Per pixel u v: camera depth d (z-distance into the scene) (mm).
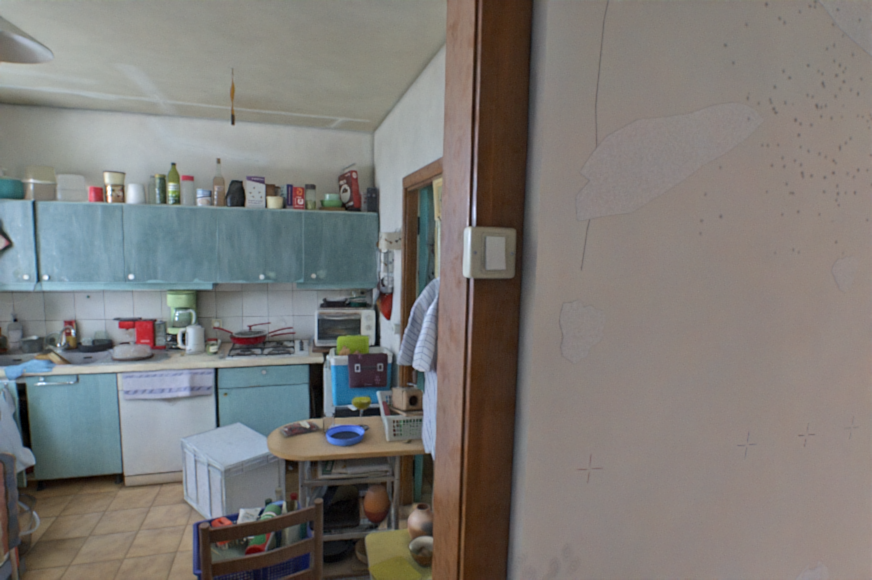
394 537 1949
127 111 3409
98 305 3505
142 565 2416
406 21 1921
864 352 814
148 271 3280
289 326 3941
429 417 2133
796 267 738
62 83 2765
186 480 3016
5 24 1125
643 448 686
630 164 623
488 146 601
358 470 2147
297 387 3434
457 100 653
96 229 3156
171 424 3203
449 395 698
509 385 647
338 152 3907
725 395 723
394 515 2227
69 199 3379
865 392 827
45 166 3311
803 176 721
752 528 778
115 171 3185
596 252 624
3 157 3228
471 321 625
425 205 2890
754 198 696
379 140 3746
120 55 2323
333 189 3930
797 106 702
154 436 3179
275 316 3898
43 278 3094
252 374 3330
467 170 619
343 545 2419
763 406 751
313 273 3619
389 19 1906
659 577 726
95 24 1970
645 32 609
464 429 651
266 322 3884
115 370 3050
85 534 2643
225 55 2319
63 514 2822
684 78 635
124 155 3453
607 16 590
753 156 686
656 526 711
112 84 2784
